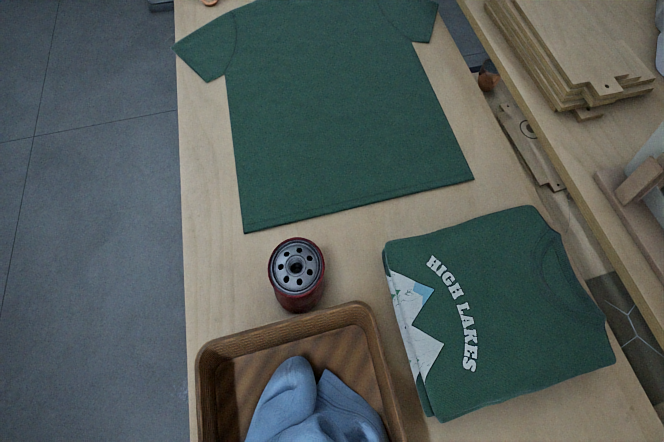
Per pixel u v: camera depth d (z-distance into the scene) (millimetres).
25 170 1852
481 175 864
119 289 1586
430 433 623
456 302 668
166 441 1336
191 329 693
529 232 735
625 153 798
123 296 1572
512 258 706
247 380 648
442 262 699
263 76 991
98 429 1349
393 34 1079
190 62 1009
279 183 838
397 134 909
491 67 1720
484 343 633
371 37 1071
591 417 639
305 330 649
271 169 855
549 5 928
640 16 1014
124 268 1629
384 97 965
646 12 1023
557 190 1474
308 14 1114
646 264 681
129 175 1850
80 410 1375
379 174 854
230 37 1060
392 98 964
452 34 2386
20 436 1334
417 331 635
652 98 874
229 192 830
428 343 627
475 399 588
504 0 955
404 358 677
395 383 657
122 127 1988
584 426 633
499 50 940
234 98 953
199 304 715
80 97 2080
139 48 2272
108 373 1434
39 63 2197
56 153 1903
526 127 1619
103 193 1800
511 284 682
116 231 1709
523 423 633
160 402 1392
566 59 838
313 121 923
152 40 2307
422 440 618
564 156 791
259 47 1043
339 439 536
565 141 809
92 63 2205
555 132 821
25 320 1520
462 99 973
